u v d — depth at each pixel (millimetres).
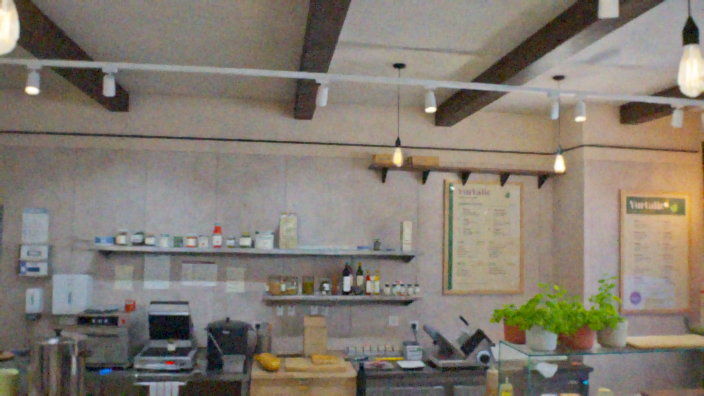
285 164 4726
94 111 4522
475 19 2851
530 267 4990
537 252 5008
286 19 2911
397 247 4817
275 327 4635
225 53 3496
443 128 4945
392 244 4819
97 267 4456
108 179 4508
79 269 4434
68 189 4457
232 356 4080
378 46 3315
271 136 4721
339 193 4777
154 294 4509
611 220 4559
